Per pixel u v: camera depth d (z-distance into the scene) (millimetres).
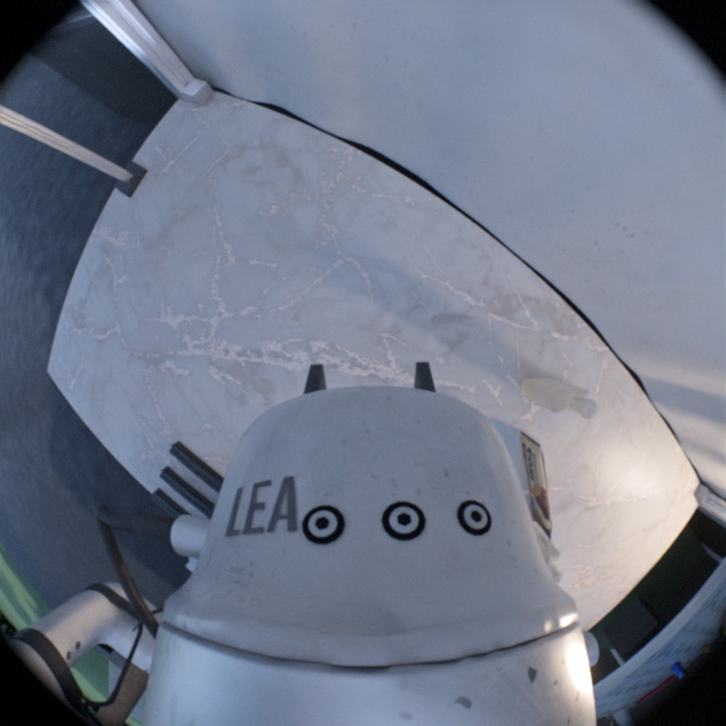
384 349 400
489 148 224
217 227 390
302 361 407
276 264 393
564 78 105
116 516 58
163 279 402
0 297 1298
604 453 404
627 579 439
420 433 55
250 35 196
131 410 431
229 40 211
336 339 402
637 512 415
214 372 415
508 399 401
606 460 405
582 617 456
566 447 405
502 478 52
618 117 101
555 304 382
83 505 1439
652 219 148
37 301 1274
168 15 157
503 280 382
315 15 144
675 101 59
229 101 362
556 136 157
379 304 394
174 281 402
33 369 1336
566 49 83
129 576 57
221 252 394
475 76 151
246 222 388
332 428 56
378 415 58
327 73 230
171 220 391
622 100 88
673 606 1060
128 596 53
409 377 403
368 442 53
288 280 395
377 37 156
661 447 398
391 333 398
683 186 100
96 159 278
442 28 120
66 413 1349
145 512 60
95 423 441
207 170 380
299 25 161
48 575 1727
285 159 375
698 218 107
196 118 367
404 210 378
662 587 1079
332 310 398
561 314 383
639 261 199
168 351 415
